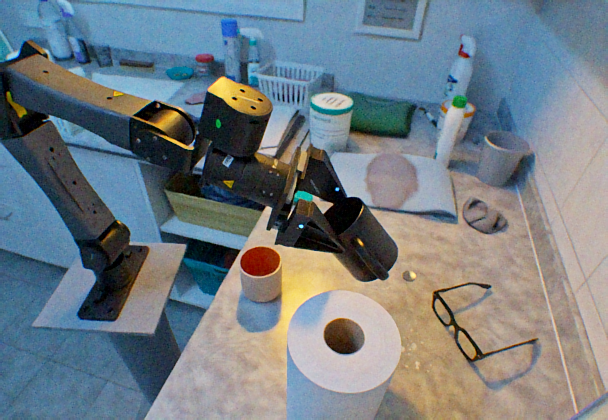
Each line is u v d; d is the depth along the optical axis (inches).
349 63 56.54
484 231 33.94
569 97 32.91
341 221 22.01
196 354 24.26
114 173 47.79
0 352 60.38
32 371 58.18
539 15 45.27
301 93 51.24
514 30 47.71
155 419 21.08
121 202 51.23
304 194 35.79
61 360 59.80
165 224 53.44
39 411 53.62
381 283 29.31
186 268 63.85
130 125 18.51
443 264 31.04
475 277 30.03
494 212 34.25
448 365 24.15
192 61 62.80
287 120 45.82
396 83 56.43
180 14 59.03
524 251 32.47
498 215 35.15
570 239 27.95
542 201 34.19
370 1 49.81
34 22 66.58
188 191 56.52
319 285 28.99
